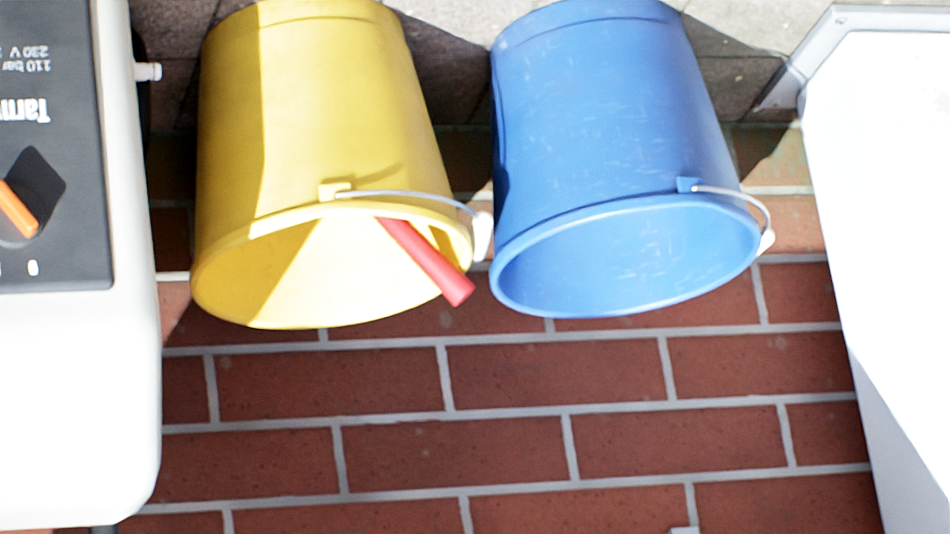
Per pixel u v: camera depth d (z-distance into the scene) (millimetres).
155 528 2465
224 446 2518
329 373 2582
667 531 2636
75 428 2067
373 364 2601
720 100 2783
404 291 2521
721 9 2573
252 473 2517
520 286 2581
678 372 2708
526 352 2660
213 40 2423
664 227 2641
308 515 2520
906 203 2572
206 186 2368
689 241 2624
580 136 2428
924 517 2519
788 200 2829
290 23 2378
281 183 2303
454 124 3010
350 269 2543
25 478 2064
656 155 2416
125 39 2169
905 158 2592
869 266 2612
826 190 2701
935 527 2498
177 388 2525
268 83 2353
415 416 2595
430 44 2544
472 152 2727
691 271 2621
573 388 2662
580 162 2417
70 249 2065
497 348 2651
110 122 2126
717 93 2765
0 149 2076
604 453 2646
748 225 2461
